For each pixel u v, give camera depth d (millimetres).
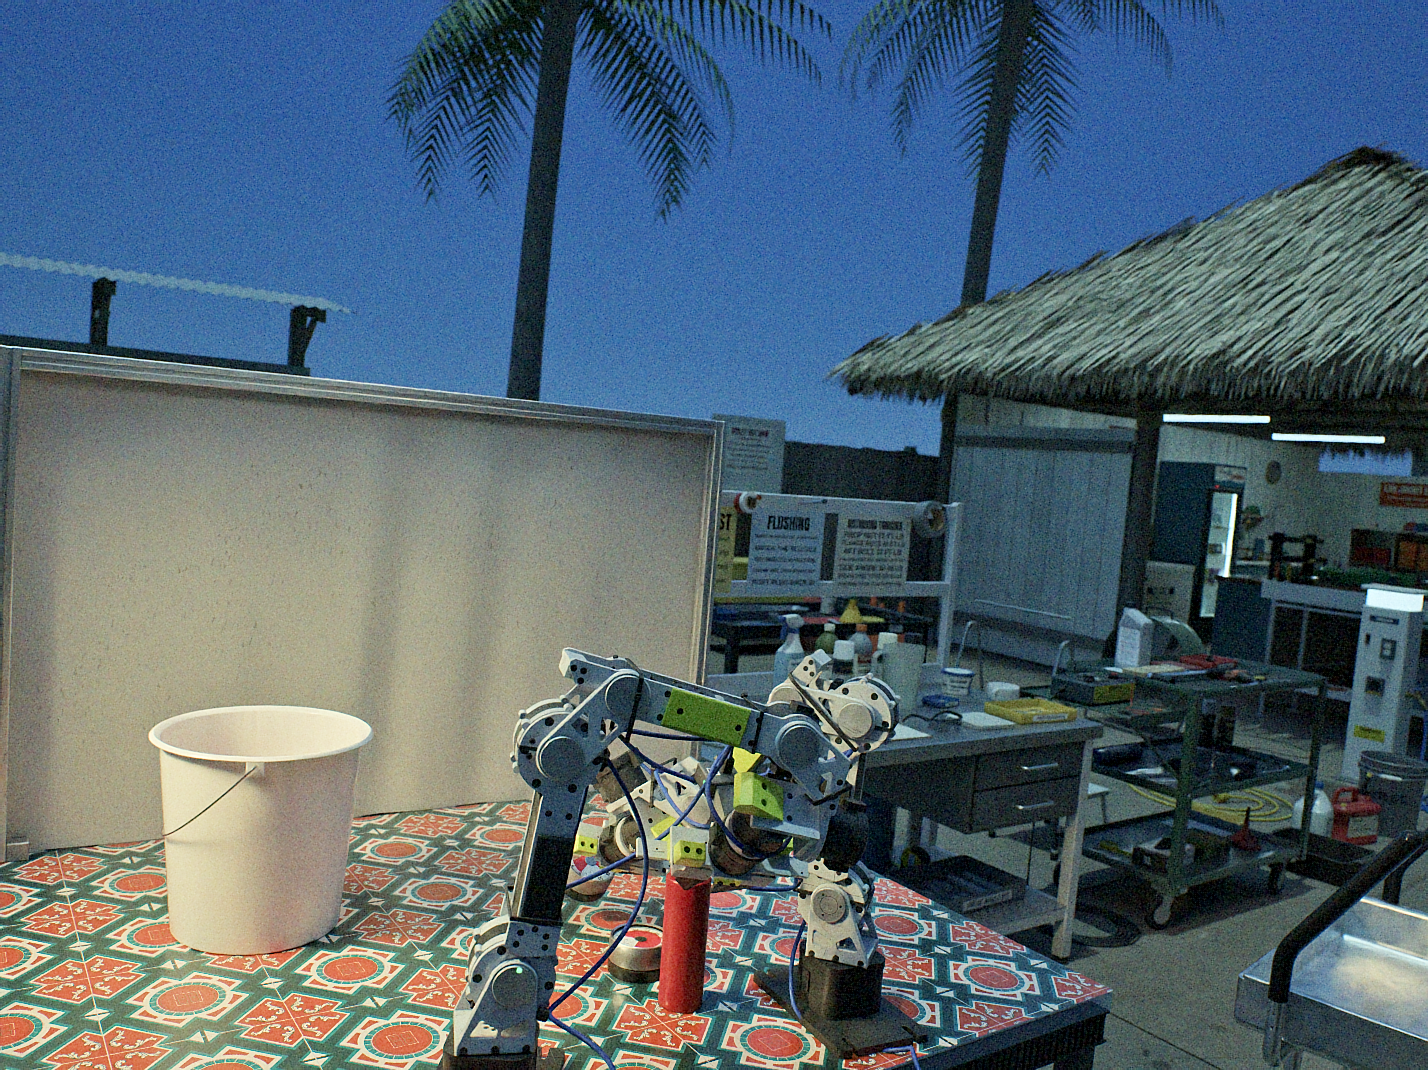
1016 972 1521
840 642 3487
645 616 2231
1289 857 4325
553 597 2105
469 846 1837
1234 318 8054
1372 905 2147
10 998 1231
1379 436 11850
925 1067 1259
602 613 2171
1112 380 8473
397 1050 1200
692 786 1386
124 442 1670
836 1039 1281
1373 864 1603
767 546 3544
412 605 1957
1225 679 4257
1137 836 4461
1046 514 9763
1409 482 13647
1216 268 8958
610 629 2187
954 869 3805
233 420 1752
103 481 1660
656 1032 1285
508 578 2054
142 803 1733
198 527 1741
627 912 1622
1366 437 11964
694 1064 1223
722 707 1093
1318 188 9819
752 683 3576
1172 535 12248
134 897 1527
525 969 1065
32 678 1632
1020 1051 1335
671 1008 1335
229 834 1358
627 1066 1207
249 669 1807
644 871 1175
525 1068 1072
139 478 1687
